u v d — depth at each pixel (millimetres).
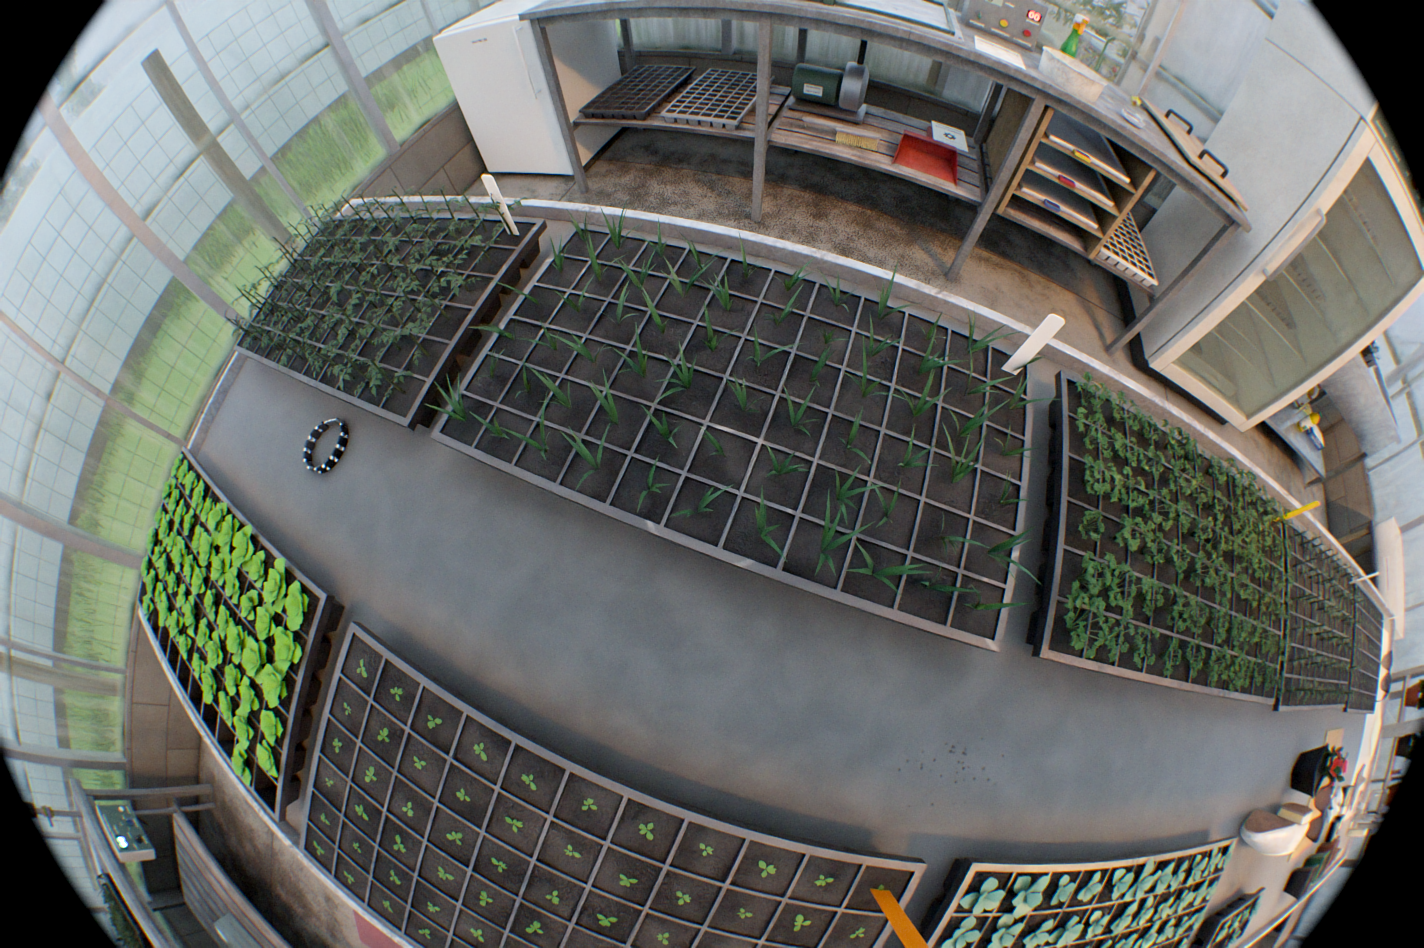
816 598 356
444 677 338
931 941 198
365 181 1277
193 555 333
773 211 1637
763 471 349
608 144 1894
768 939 216
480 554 378
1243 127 454
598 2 861
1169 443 332
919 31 723
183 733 785
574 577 369
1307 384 661
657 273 424
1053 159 974
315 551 381
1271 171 401
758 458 353
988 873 219
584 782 269
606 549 377
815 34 2073
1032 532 365
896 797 291
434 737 278
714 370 383
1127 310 1413
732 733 320
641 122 1368
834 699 326
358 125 2532
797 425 354
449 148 1601
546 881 236
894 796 291
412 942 194
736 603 358
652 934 219
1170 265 1074
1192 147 621
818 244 1560
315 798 245
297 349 432
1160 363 1175
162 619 288
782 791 300
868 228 1595
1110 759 273
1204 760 240
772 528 306
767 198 1670
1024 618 337
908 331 394
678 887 236
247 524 344
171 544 331
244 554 321
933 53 772
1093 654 258
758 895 231
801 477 346
